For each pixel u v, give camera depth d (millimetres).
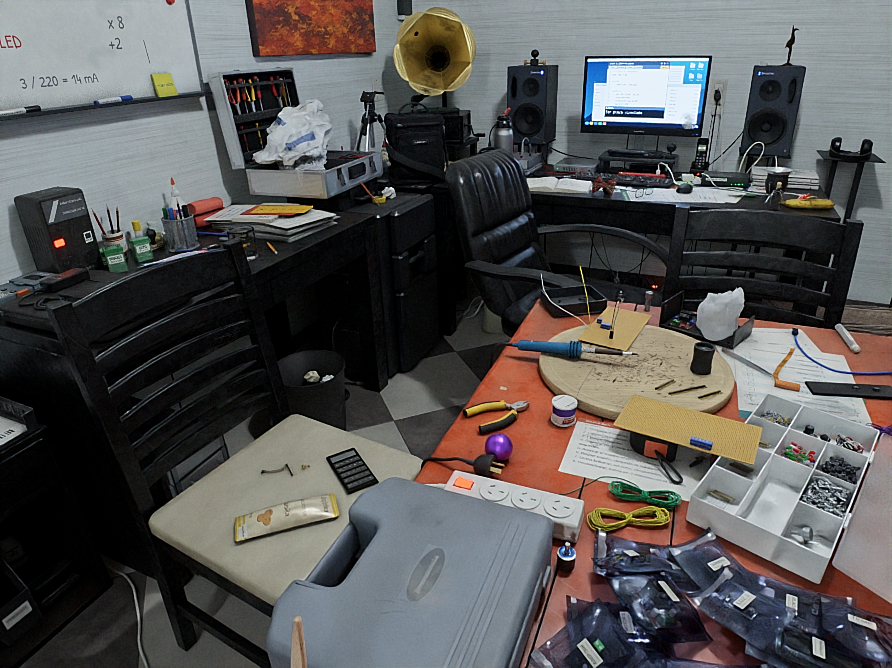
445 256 2724
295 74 2502
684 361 1095
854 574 664
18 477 1283
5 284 1490
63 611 1467
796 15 2610
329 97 2747
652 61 2536
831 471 792
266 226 1920
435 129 2582
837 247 1390
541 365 1098
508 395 1042
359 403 2373
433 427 2210
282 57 2410
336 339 2561
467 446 911
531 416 981
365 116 2698
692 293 3323
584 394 1002
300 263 1828
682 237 1524
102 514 1546
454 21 2819
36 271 1563
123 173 1831
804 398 1002
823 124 2744
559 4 3002
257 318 1386
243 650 1200
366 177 2321
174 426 1224
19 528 1654
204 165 2128
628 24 2911
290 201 2314
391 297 2402
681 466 852
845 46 2582
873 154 2626
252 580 1019
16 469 1277
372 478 1237
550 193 2418
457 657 502
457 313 3154
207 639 1414
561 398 963
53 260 1545
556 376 1061
